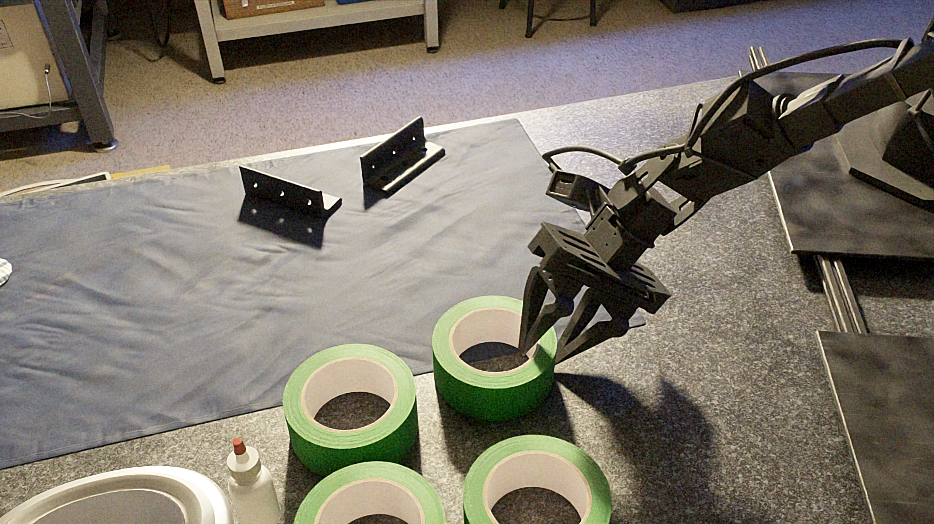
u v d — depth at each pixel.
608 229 0.732
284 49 3.321
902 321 0.832
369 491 0.657
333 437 0.679
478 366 0.794
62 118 2.693
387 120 2.921
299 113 2.962
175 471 0.685
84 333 0.832
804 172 0.975
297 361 0.800
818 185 0.956
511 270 0.893
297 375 0.728
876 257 0.869
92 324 0.841
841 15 3.478
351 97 3.040
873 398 0.727
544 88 3.071
